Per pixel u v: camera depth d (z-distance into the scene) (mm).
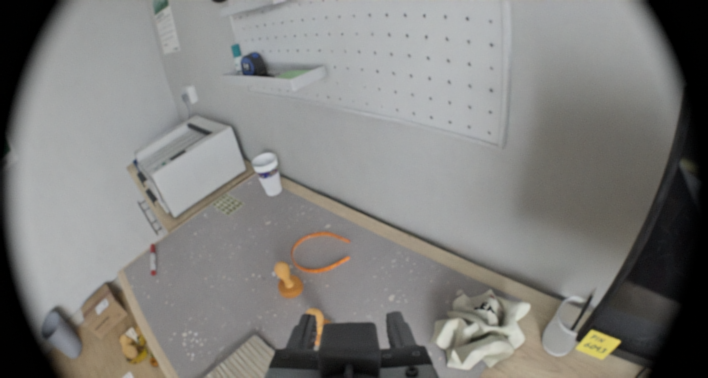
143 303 688
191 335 609
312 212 913
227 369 525
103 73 1247
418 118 589
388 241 783
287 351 145
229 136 1110
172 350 573
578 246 497
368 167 809
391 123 677
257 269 762
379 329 591
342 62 635
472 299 572
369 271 716
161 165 954
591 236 465
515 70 430
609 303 234
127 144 1516
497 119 476
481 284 634
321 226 861
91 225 1429
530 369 450
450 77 494
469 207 653
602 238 448
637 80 283
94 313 1313
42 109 989
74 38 1008
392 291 662
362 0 512
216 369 524
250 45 812
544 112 432
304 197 981
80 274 1397
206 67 1132
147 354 1270
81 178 1316
